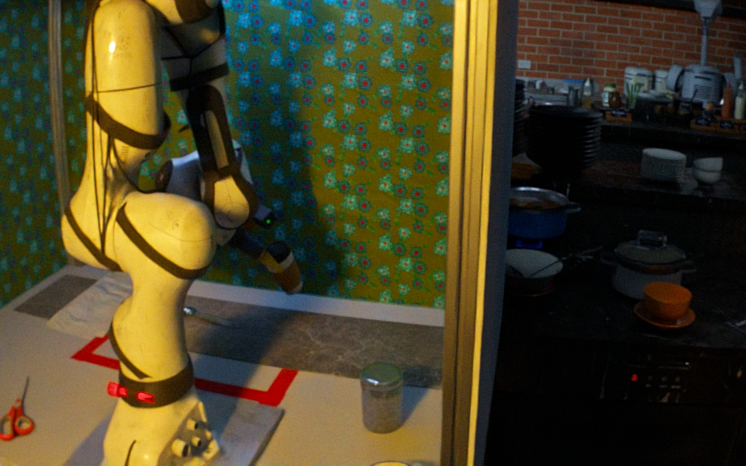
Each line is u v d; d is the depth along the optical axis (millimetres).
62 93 1432
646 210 2158
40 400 953
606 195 2148
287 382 1121
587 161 2224
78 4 1361
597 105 4160
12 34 1224
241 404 1017
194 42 881
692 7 5376
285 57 1332
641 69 5395
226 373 1131
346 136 1362
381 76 1316
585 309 1758
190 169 1057
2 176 1252
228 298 1437
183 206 759
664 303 1603
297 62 1332
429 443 977
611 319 1699
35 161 1380
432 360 1220
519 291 1803
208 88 915
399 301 1452
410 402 1086
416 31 1280
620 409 1662
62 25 1383
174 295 785
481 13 508
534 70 5985
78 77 1416
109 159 713
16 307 1268
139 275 753
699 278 1979
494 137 577
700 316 1713
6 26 1196
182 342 844
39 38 1334
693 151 3697
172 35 844
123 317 782
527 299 1812
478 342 590
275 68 1342
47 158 1430
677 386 1584
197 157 1062
